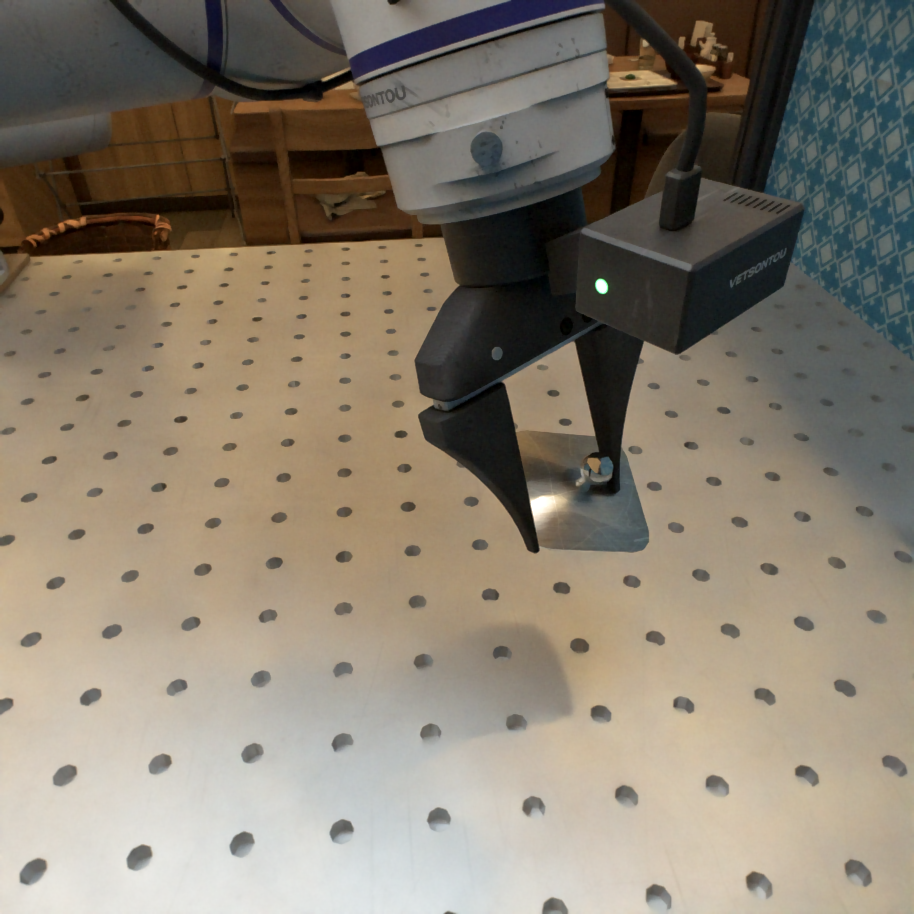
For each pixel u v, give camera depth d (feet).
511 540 1.777
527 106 0.814
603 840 1.212
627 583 1.702
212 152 11.293
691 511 1.856
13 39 0.831
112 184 11.407
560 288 0.956
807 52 2.892
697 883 1.160
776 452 2.050
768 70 2.959
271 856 1.196
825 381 2.346
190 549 1.760
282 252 3.238
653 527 1.810
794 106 3.003
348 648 1.524
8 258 3.110
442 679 1.462
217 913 1.131
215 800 1.271
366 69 0.853
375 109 0.884
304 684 1.455
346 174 8.721
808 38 2.879
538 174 0.852
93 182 11.356
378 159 10.114
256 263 3.142
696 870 1.175
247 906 1.138
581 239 0.794
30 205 9.897
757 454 2.043
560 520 1.235
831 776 1.298
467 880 1.165
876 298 2.596
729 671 1.473
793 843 1.208
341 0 0.832
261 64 1.062
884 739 1.355
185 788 1.288
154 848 1.208
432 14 0.771
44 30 0.844
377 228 7.210
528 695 1.431
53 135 2.751
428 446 2.084
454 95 0.810
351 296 2.876
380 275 3.035
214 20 0.958
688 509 1.862
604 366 1.170
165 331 2.651
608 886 1.157
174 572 1.701
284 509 1.873
